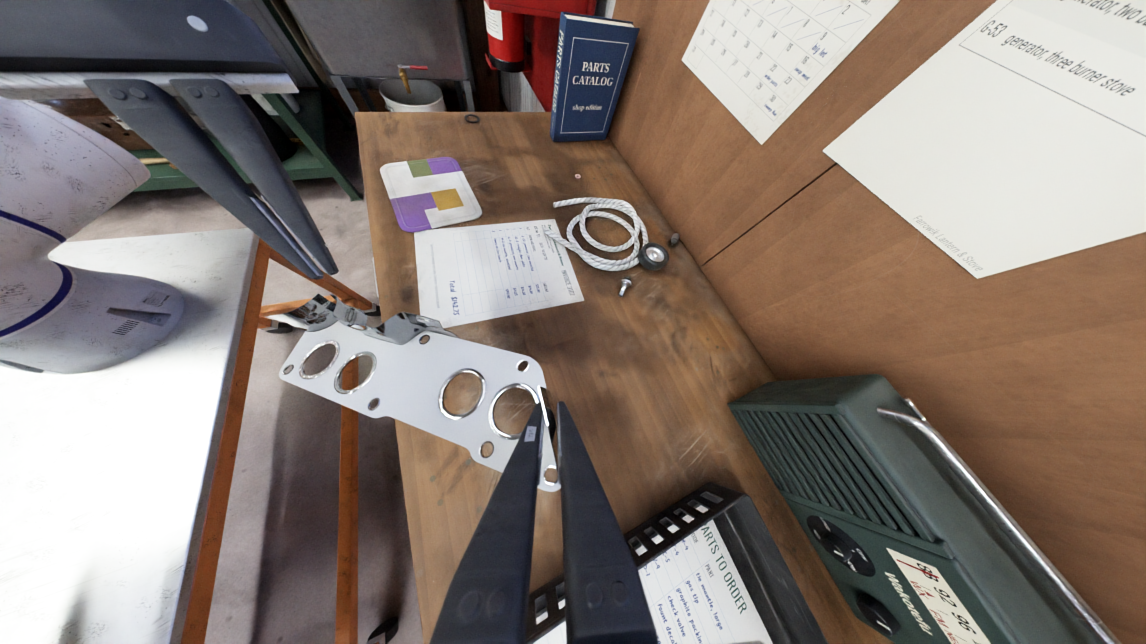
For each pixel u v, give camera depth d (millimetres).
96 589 314
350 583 586
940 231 242
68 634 297
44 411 373
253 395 860
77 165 346
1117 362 188
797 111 313
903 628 260
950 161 226
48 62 98
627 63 518
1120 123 166
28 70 99
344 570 593
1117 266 179
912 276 267
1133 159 166
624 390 379
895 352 295
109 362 403
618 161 641
